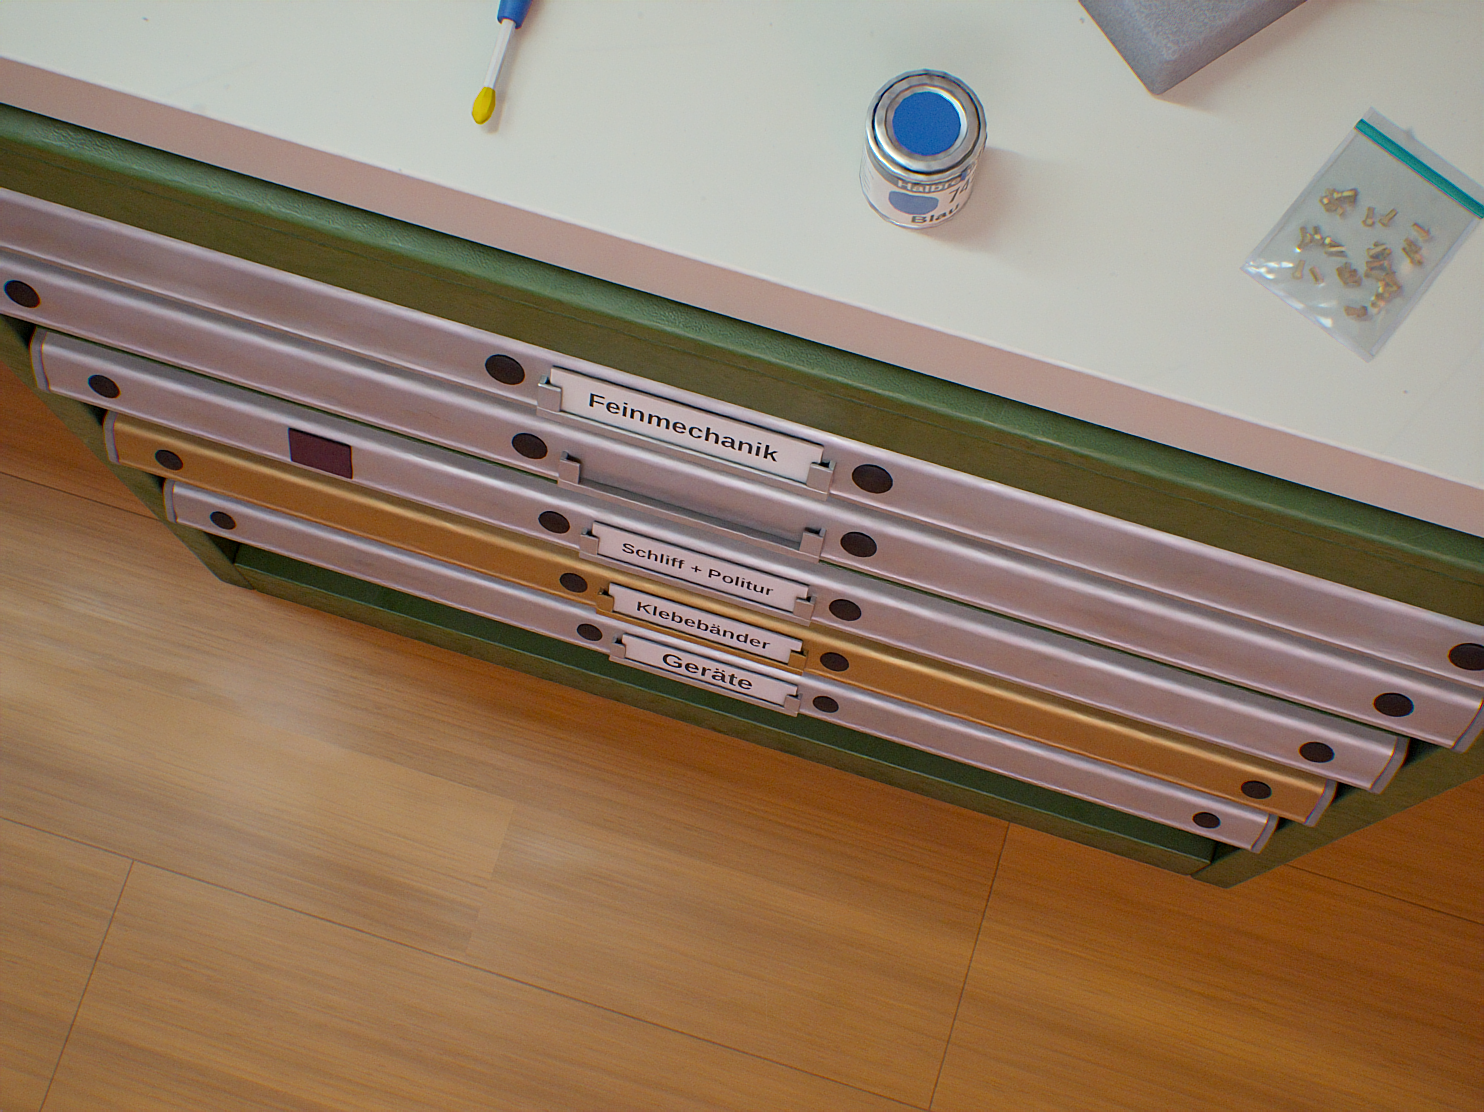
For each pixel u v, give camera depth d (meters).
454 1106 1.271
